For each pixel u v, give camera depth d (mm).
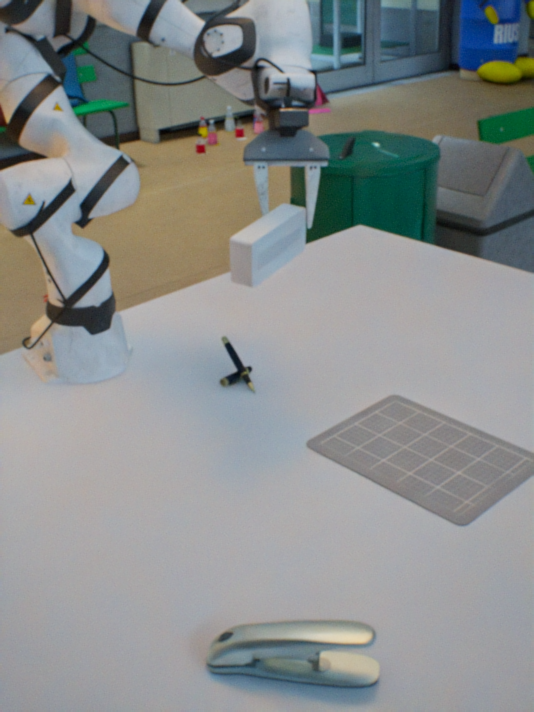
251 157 1283
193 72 6755
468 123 7062
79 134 1467
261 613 1041
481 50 8613
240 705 919
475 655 970
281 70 1225
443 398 1484
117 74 6576
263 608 1048
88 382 1570
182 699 928
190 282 4170
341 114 7509
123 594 1077
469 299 1854
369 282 1955
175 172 5969
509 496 1231
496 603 1042
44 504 1249
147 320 1809
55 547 1162
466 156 2940
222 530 1185
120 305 3950
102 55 6443
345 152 2541
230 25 1289
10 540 1178
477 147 2927
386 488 1258
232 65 1287
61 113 1470
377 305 1840
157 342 1714
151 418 1455
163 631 1019
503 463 1300
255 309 1841
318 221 2592
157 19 1424
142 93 6633
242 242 1212
